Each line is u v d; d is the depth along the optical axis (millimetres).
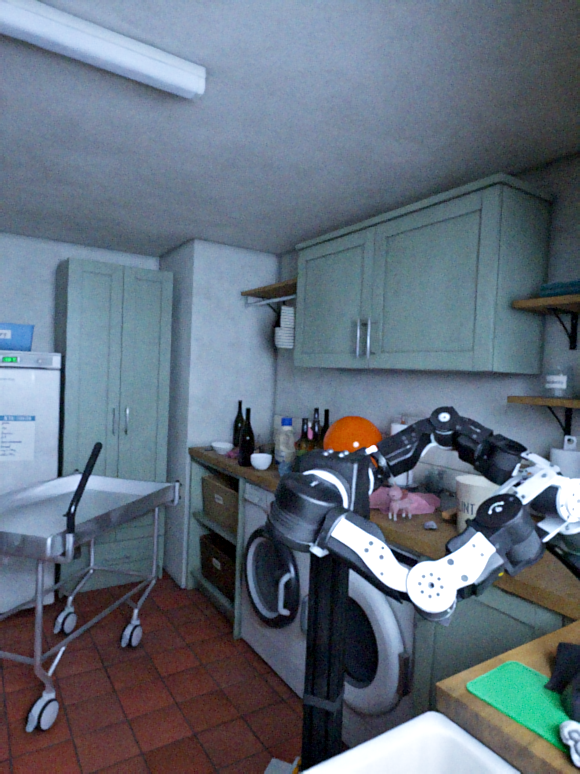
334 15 1115
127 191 2290
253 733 1904
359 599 1729
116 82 1415
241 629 2560
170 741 1844
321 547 722
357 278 2245
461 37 1169
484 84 1349
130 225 2838
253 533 2376
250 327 3300
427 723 759
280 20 1138
